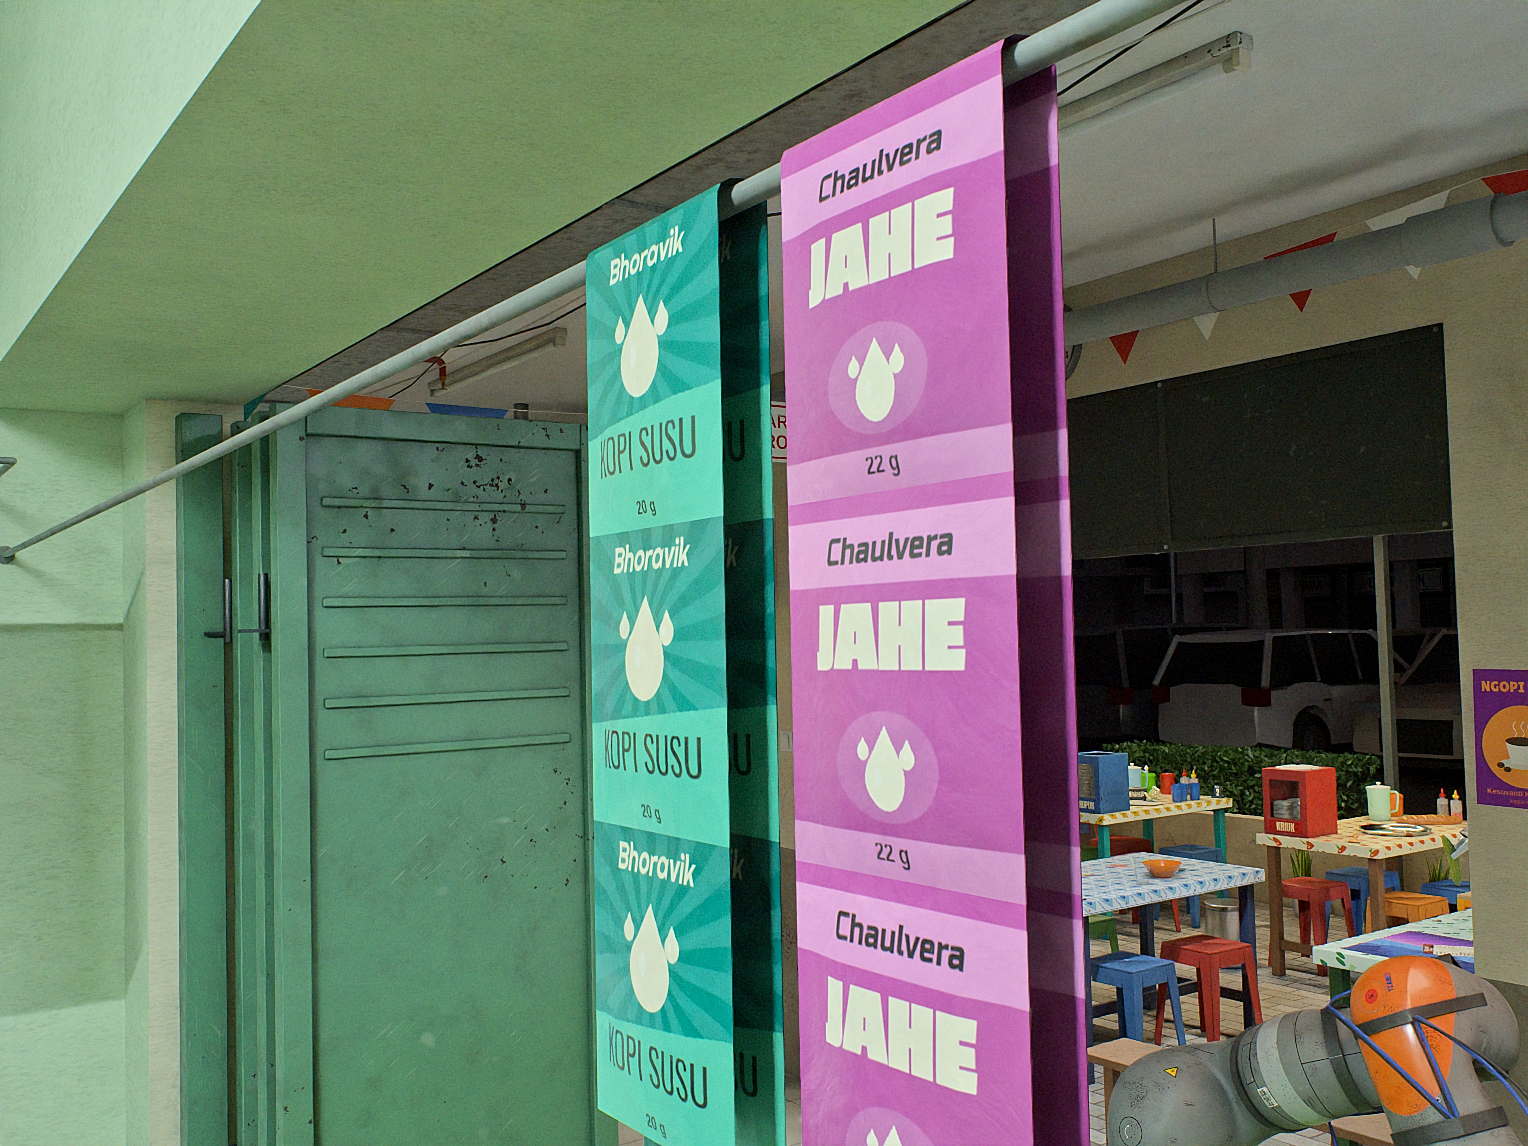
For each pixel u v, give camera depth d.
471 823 1.764
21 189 1.400
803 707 0.374
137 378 1.647
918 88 0.339
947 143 0.328
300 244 1.118
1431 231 3.237
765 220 0.420
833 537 0.363
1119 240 4.125
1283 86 2.976
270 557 1.696
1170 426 4.391
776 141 2.881
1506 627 3.483
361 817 1.686
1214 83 2.949
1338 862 8.882
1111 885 6.062
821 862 0.367
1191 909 8.639
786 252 0.383
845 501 0.360
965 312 0.322
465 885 1.756
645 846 0.442
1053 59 0.314
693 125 0.881
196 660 1.762
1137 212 3.851
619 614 0.453
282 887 1.617
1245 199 3.760
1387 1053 1.608
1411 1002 1.612
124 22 0.977
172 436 1.793
